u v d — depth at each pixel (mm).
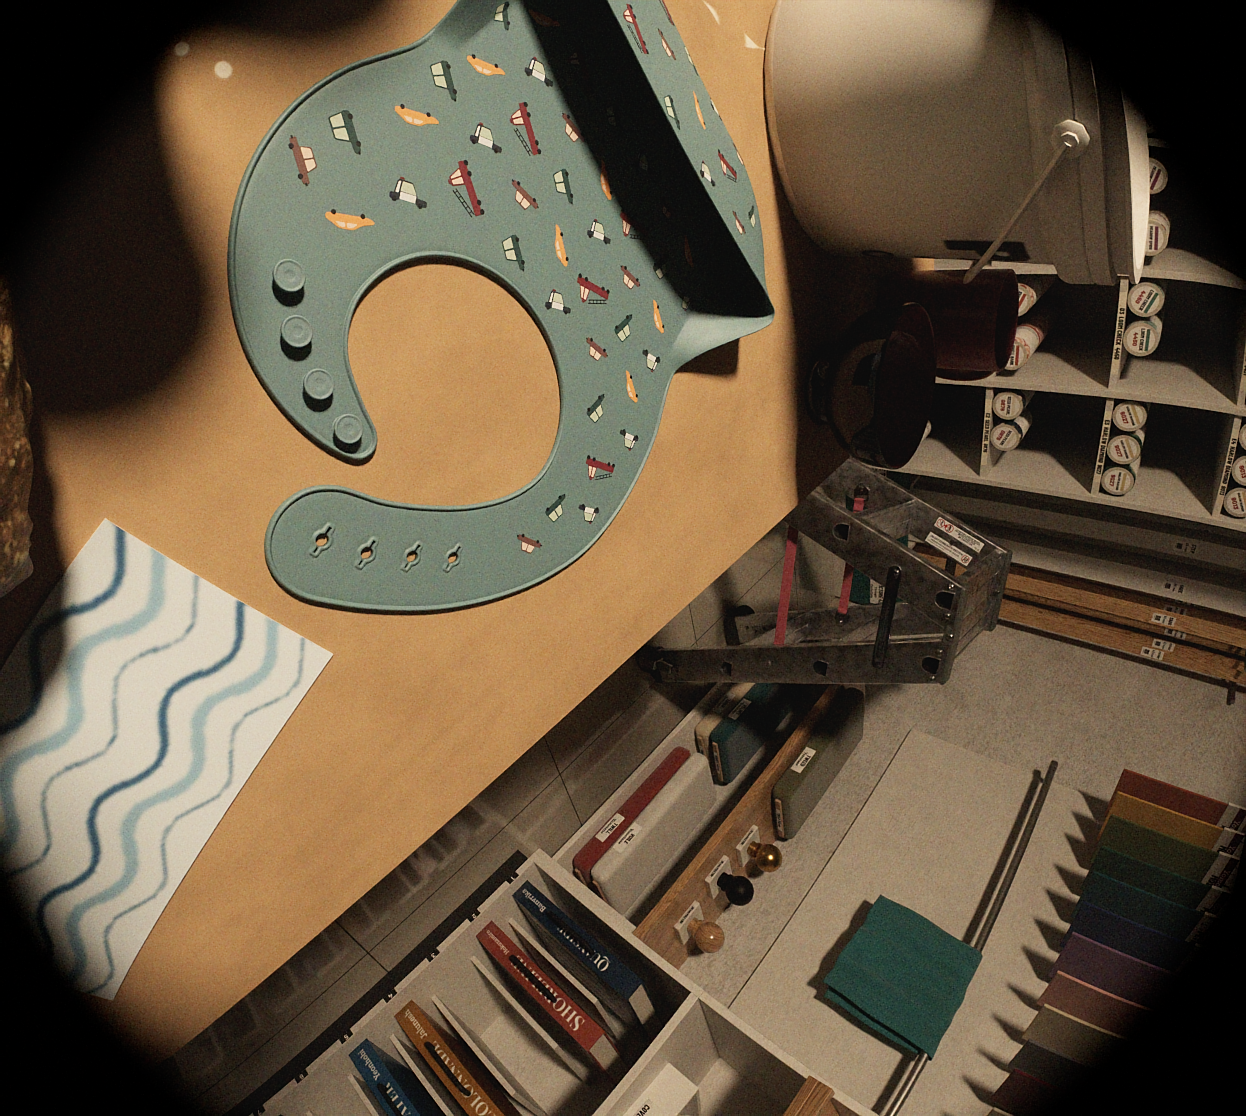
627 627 351
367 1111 1212
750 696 1902
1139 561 1765
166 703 186
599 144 255
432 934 1362
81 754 169
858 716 1829
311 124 174
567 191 249
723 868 1491
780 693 1986
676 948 1455
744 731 1861
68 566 159
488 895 1424
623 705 1696
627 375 301
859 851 1643
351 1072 1156
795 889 1612
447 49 197
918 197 310
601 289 276
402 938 1309
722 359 356
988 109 251
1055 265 298
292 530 204
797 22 298
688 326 323
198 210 161
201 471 180
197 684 192
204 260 166
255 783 215
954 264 1495
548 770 1533
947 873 1525
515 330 251
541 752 1498
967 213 303
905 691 2101
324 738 232
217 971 216
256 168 167
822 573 2453
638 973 1338
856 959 1313
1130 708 1793
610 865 1530
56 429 149
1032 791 1649
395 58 185
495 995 1441
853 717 1796
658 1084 1047
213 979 215
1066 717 1838
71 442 153
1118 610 1852
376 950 1262
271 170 170
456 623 265
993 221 299
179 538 180
